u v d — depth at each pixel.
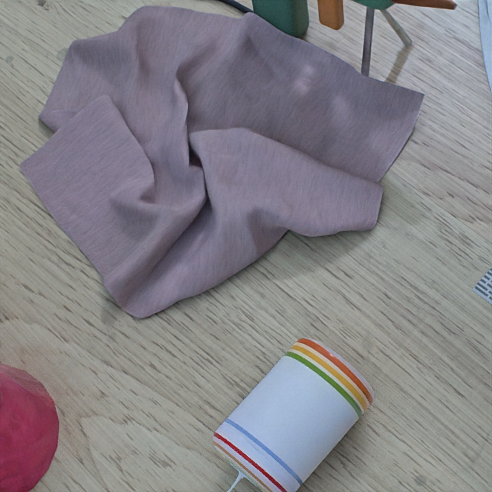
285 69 0.590
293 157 0.535
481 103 0.560
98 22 0.634
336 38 0.599
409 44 0.584
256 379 0.496
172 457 0.481
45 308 0.533
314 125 0.560
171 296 0.516
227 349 0.506
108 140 0.568
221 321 0.515
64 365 0.514
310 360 0.443
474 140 0.548
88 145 0.571
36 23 0.642
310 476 0.467
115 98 0.595
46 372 0.514
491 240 0.516
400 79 0.576
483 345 0.488
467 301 0.501
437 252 0.517
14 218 0.566
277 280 0.522
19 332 0.528
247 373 0.498
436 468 0.460
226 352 0.505
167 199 0.555
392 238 0.525
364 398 0.445
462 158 0.544
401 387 0.483
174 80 0.577
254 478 0.425
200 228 0.541
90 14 0.638
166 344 0.512
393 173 0.545
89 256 0.544
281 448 0.426
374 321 0.502
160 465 0.480
